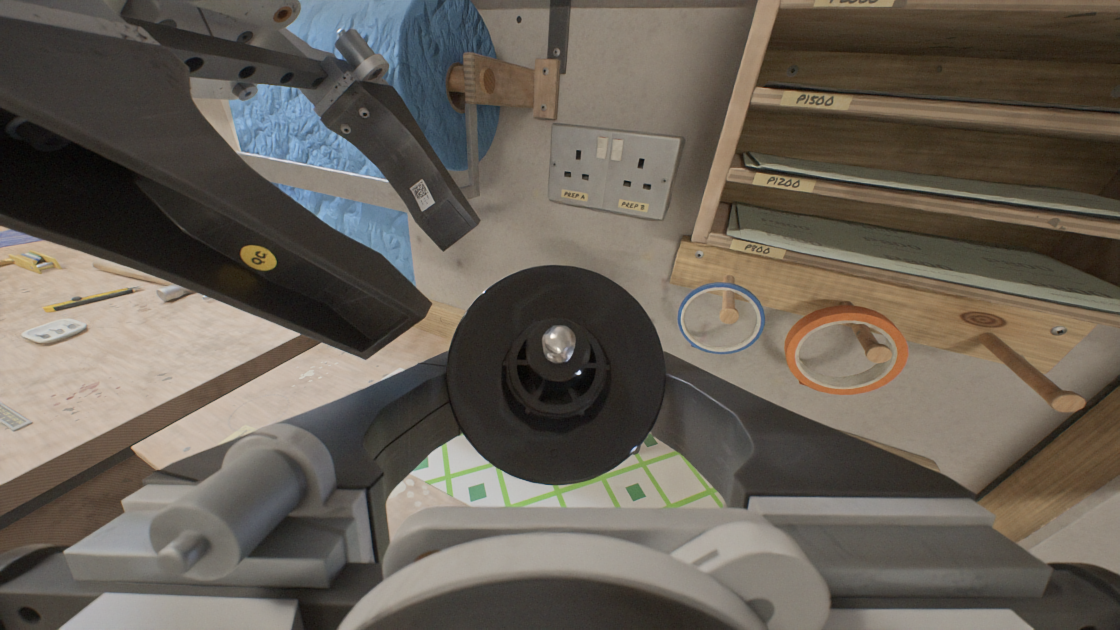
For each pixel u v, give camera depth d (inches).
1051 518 13.48
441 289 25.42
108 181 2.75
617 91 15.19
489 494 16.25
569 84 15.84
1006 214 7.58
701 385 4.16
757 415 3.46
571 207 18.48
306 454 2.20
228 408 19.42
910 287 13.38
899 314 13.93
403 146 6.68
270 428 2.25
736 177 9.36
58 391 19.44
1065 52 8.57
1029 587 1.99
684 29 13.32
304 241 2.96
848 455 2.83
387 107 6.28
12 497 15.28
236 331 25.41
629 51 14.35
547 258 20.53
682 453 4.41
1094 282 8.69
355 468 2.60
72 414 18.23
